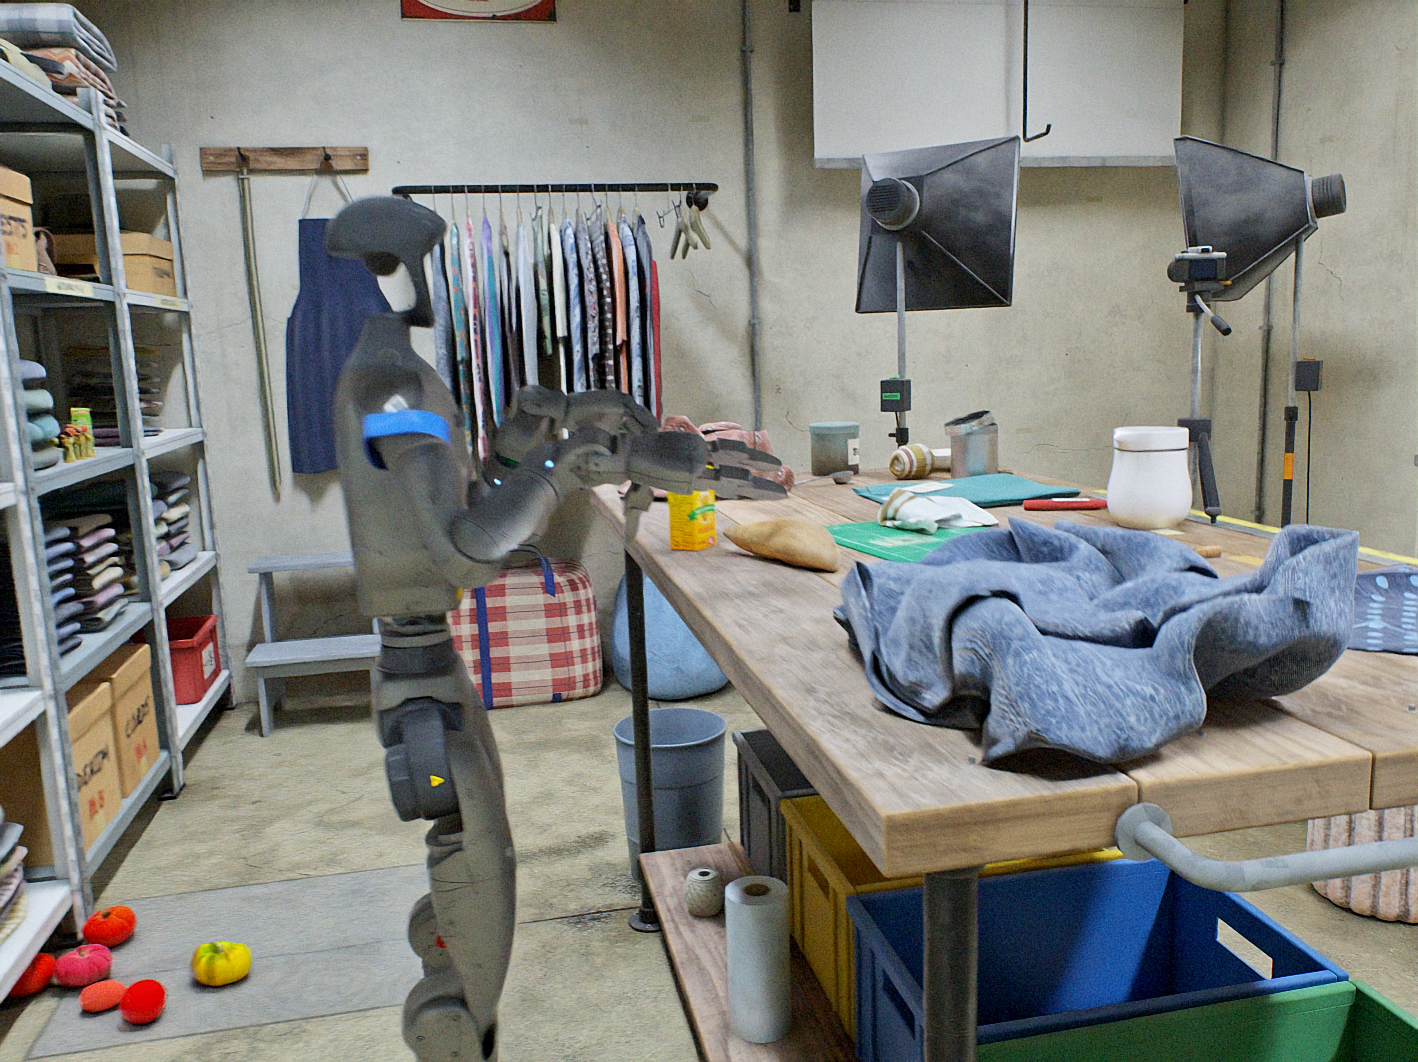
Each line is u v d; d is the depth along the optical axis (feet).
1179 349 14.171
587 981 6.771
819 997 5.608
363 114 11.826
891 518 5.092
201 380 11.907
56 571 7.827
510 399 11.215
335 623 12.579
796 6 12.542
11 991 6.719
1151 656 2.335
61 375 11.501
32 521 7.104
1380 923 7.091
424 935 5.021
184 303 11.375
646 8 12.238
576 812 9.228
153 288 10.601
